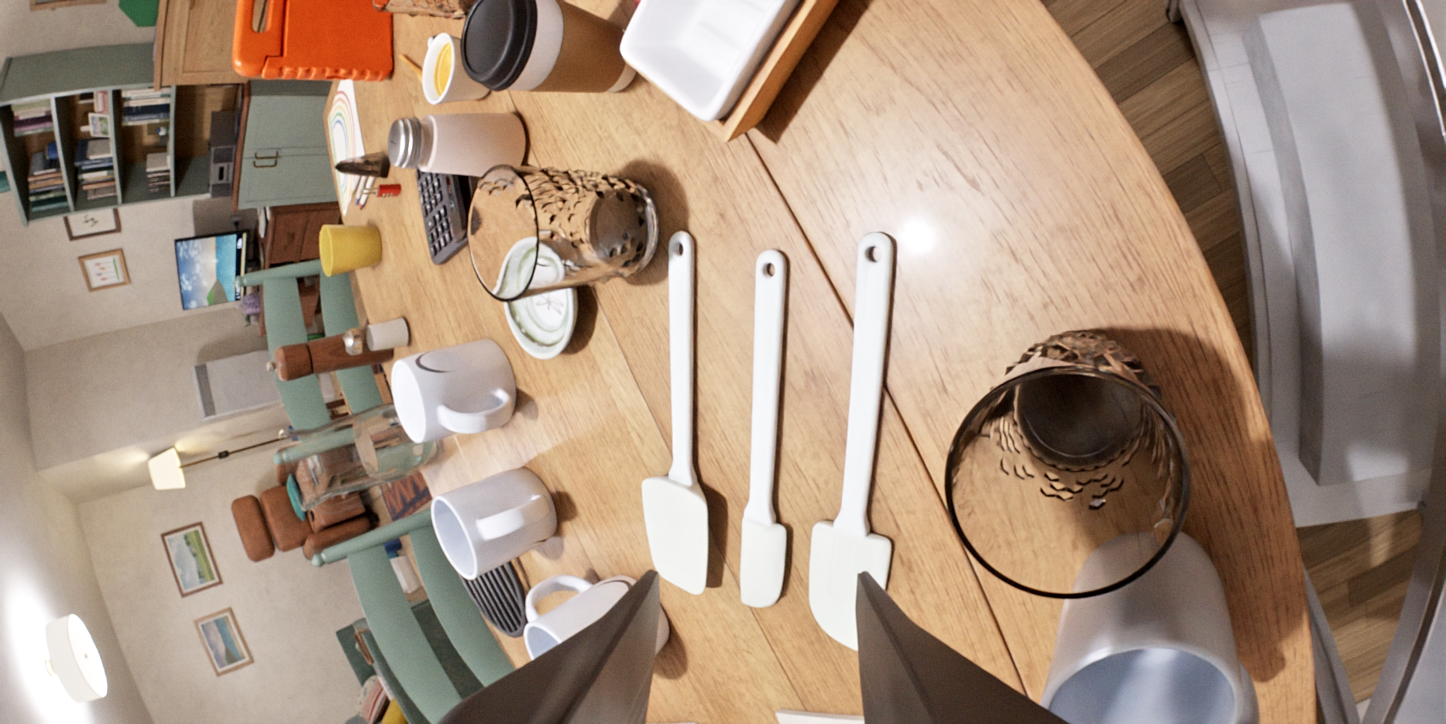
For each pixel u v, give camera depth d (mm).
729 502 367
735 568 376
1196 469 195
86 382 2202
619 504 440
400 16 556
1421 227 312
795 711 367
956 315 256
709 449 368
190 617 2811
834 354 300
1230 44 492
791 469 331
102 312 2259
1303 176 416
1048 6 747
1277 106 436
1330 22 335
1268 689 169
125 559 2565
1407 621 149
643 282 375
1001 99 222
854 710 336
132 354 2547
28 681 798
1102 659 216
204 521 3240
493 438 551
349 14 519
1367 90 327
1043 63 206
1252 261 549
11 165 921
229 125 1825
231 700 2743
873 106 259
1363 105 337
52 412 1926
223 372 3010
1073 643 169
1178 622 141
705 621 407
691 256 340
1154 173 188
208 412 2869
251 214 2649
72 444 1998
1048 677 172
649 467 408
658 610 133
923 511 284
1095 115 198
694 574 380
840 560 310
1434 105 111
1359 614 520
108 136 1328
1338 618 552
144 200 1710
